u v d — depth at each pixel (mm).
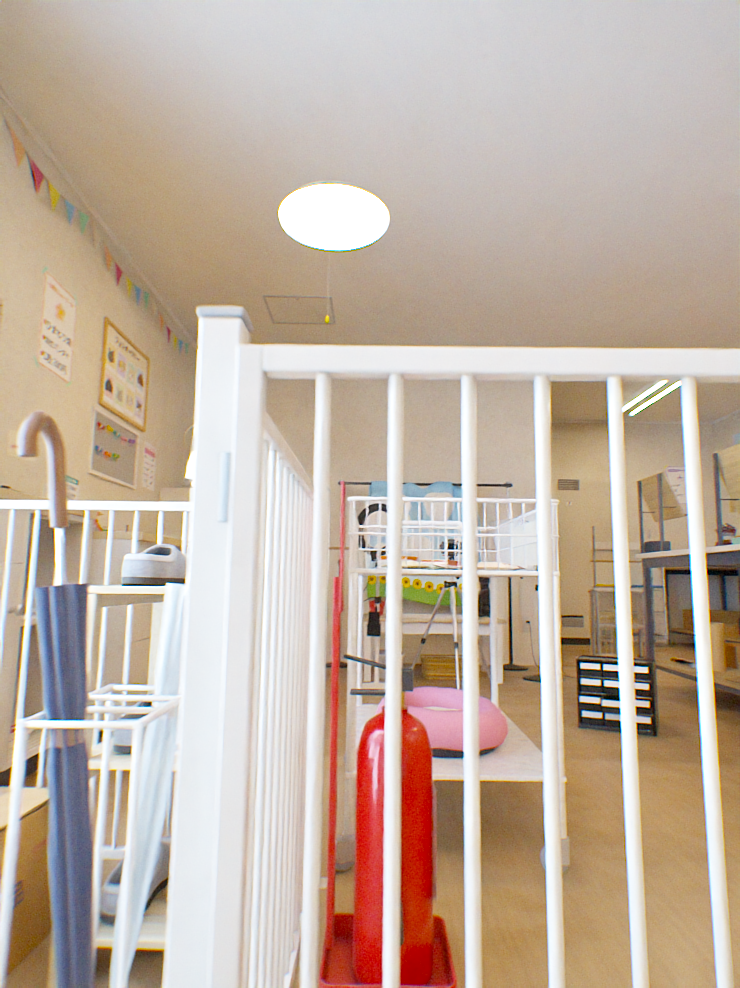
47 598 747
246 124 2599
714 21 2111
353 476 5026
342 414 5094
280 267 3776
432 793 1041
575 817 1719
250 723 428
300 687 1024
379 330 4703
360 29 2149
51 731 737
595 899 1280
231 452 463
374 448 5055
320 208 3001
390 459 452
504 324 4565
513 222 3274
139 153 2788
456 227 3326
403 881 979
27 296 2626
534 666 4763
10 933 1023
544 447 451
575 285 3957
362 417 5090
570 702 3357
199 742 443
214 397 477
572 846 1531
